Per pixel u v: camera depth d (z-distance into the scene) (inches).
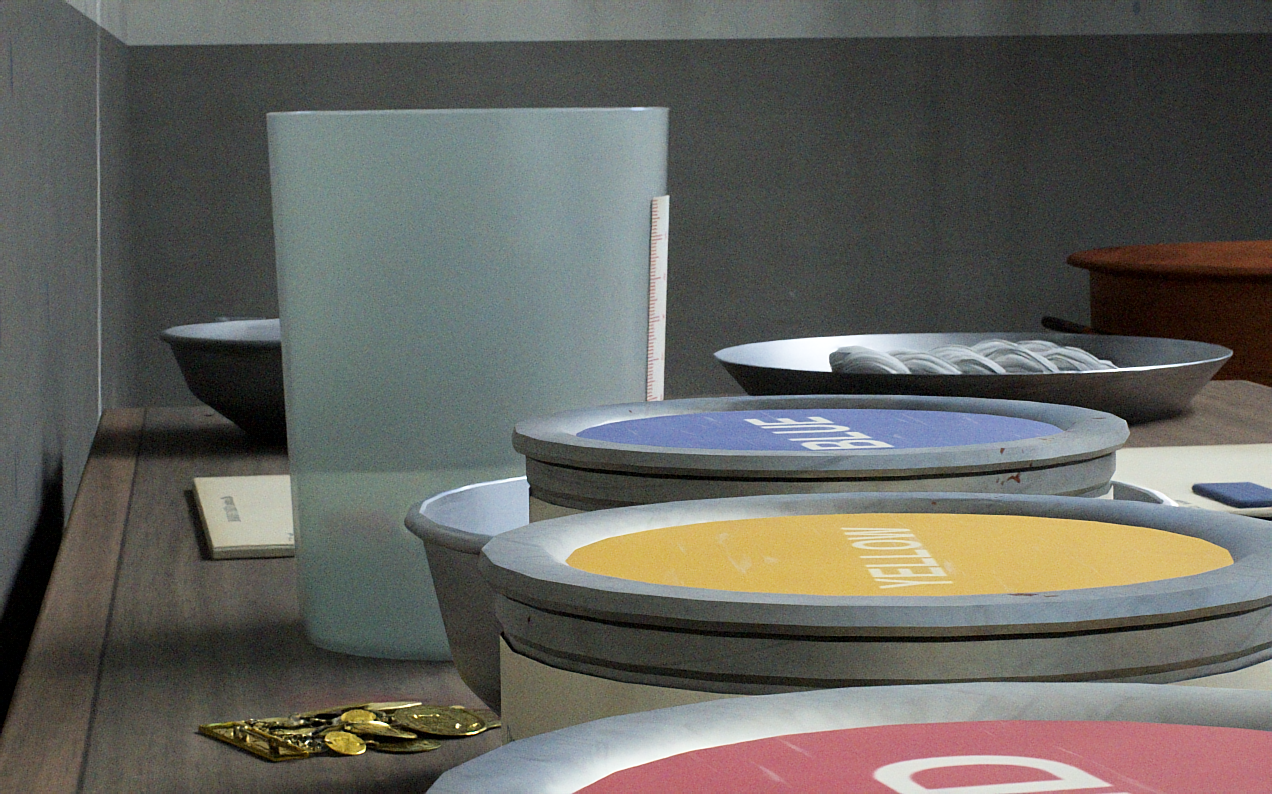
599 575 12.79
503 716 13.56
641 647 12.39
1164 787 9.06
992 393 58.52
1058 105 140.52
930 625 11.91
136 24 135.16
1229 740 9.69
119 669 35.74
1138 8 140.62
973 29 139.76
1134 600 12.10
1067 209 140.96
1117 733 9.82
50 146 64.24
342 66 136.41
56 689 34.58
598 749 9.44
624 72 137.97
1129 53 140.74
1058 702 10.10
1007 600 12.03
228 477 52.11
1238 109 141.58
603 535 14.29
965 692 10.21
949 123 139.97
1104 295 125.98
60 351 66.40
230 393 57.51
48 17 64.74
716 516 14.82
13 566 48.97
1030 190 140.68
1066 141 140.70
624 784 9.19
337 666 35.75
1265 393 65.85
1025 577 12.97
